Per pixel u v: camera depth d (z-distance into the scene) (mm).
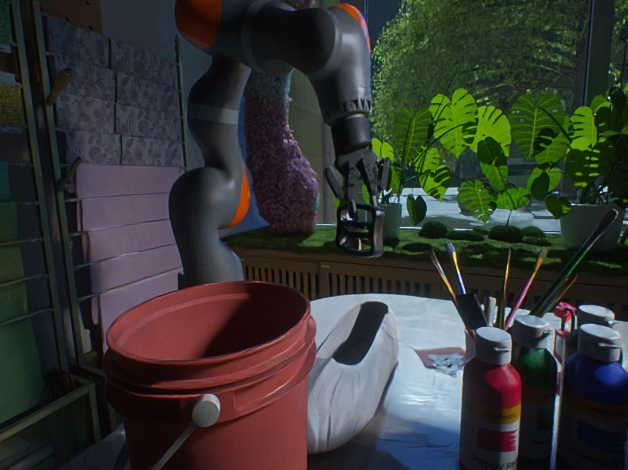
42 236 1365
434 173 2004
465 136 2142
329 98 599
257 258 2319
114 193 1646
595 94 2070
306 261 2148
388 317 590
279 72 721
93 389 1379
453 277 1741
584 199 1762
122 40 1780
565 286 411
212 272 903
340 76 584
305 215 2466
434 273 1781
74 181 1491
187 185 861
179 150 1985
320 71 575
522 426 343
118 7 1755
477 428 318
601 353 312
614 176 1596
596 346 314
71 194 1579
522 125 1958
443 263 1745
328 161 4127
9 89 1234
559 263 1517
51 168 1395
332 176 618
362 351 632
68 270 1450
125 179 1684
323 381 431
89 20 1591
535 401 334
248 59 729
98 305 1592
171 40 2065
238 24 700
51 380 1493
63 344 1442
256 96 2447
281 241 2271
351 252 663
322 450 389
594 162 1677
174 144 1945
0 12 1205
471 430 324
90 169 1523
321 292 2104
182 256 911
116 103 1622
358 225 649
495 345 309
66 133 1428
